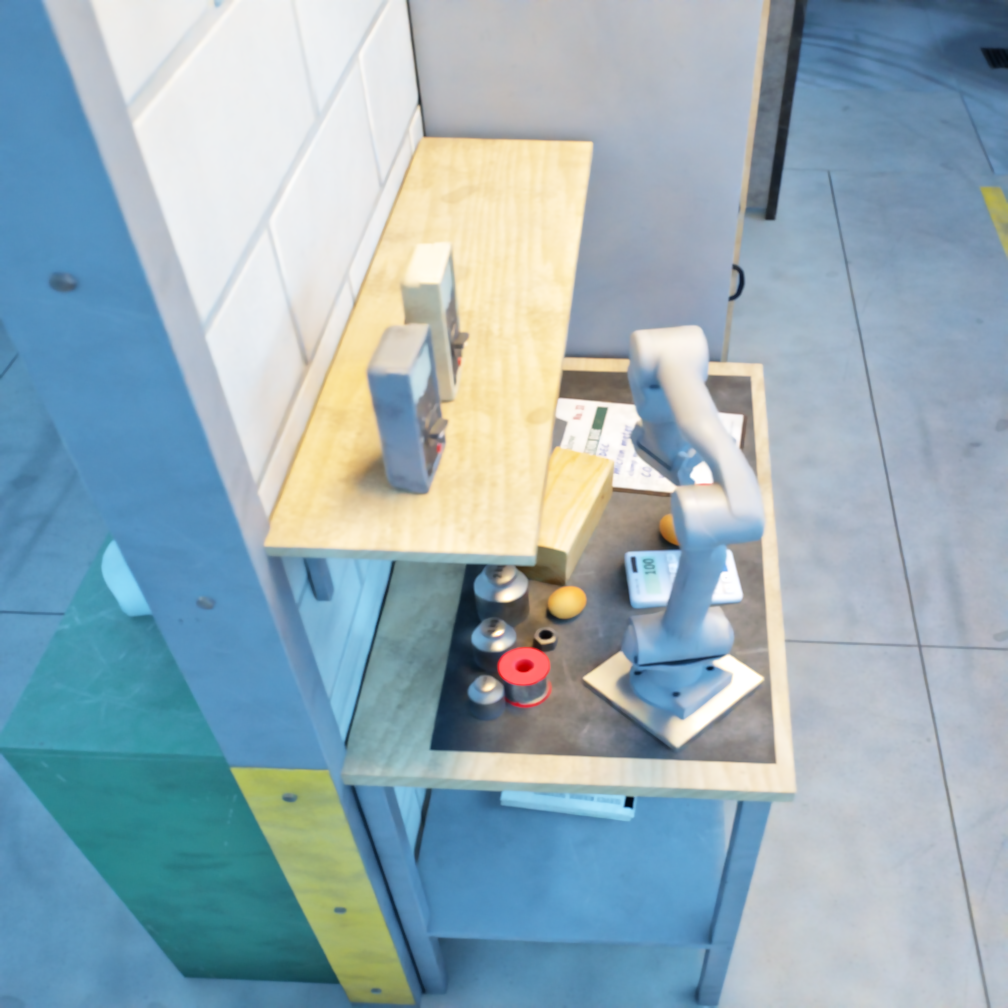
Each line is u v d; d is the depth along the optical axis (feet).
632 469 5.769
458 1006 6.517
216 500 3.105
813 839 7.331
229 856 5.257
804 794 7.576
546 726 4.619
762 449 5.930
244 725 4.054
